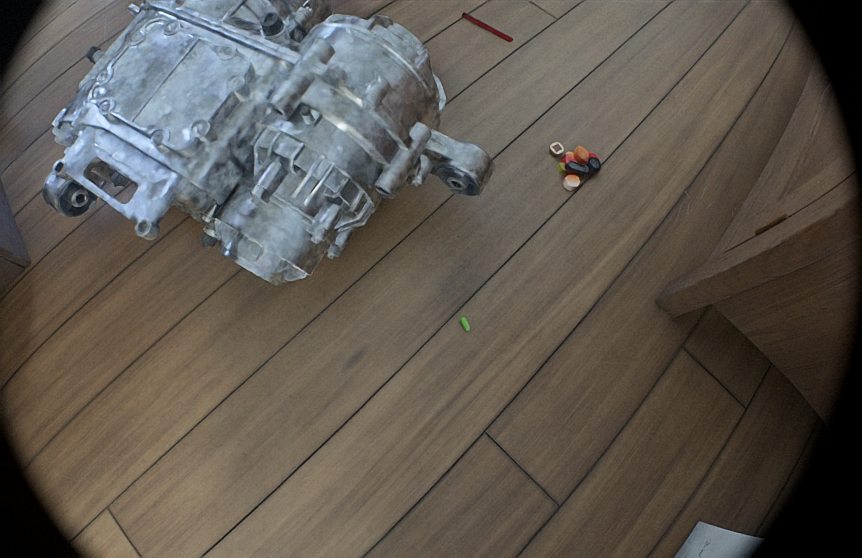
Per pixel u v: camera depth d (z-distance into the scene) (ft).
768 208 1.500
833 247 1.037
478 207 2.181
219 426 1.771
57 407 1.771
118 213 2.163
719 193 2.230
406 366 1.879
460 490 1.688
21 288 1.993
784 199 1.404
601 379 1.857
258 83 1.469
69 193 1.839
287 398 1.822
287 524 1.629
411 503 1.668
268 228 1.485
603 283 2.028
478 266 2.059
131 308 1.965
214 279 2.026
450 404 1.818
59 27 2.810
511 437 1.767
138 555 1.545
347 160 1.521
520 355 1.898
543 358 1.893
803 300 1.266
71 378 1.827
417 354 1.899
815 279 1.174
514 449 1.748
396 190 1.611
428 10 2.746
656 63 2.599
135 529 1.589
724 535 1.376
